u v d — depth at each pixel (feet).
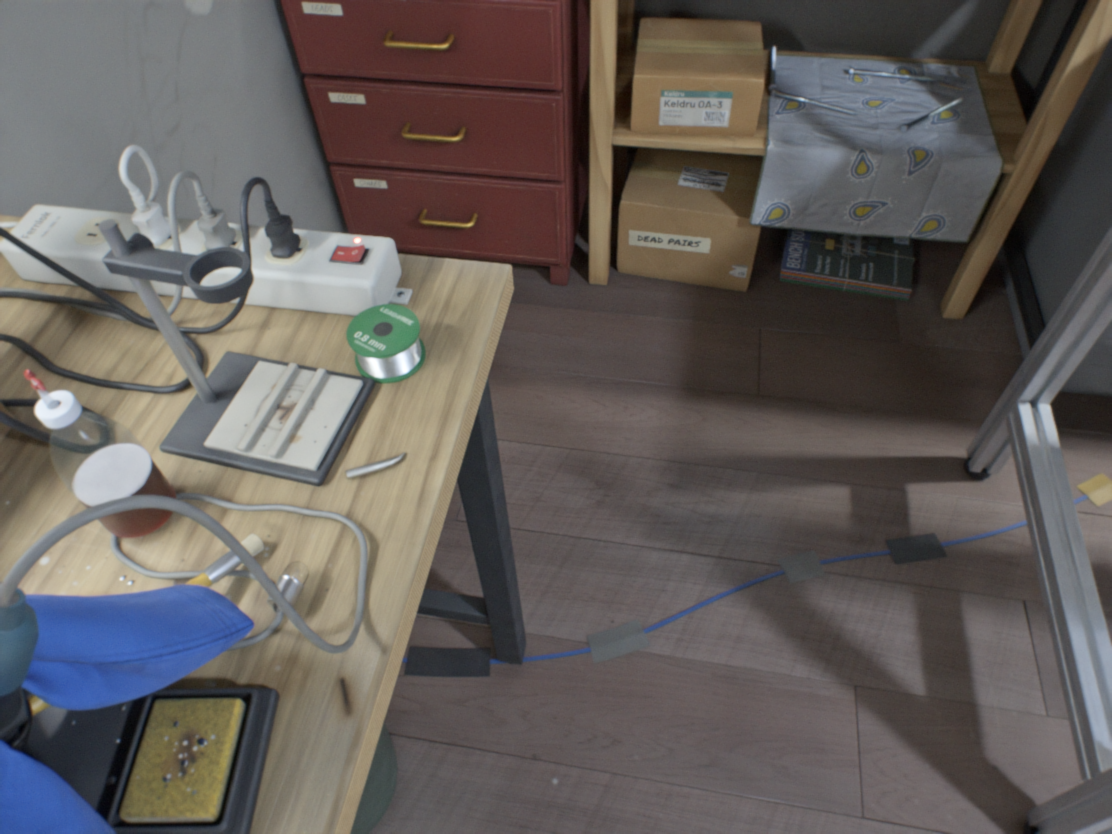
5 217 2.400
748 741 3.915
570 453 5.023
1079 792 3.237
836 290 5.867
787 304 5.791
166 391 1.928
